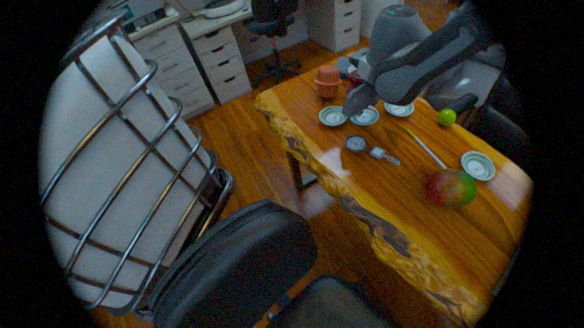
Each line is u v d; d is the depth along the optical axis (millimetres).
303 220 508
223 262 386
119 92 712
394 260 485
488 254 423
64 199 592
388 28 398
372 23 2370
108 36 605
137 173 849
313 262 579
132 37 1362
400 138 652
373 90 559
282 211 450
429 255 452
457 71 1244
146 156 839
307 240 487
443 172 478
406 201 535
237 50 1886
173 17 1414
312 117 768
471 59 1301
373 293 1052
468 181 453
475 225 467
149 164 897
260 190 1526
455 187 450
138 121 809
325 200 1401
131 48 740
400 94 384
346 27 2256
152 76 792
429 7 2964
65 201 596
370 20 2371
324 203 1390
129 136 786
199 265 382
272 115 826
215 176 1357
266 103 857
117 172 765
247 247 399
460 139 613
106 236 754
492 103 772
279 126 792
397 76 366
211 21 1694
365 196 562
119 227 804
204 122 2079
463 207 497
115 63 676
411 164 594
